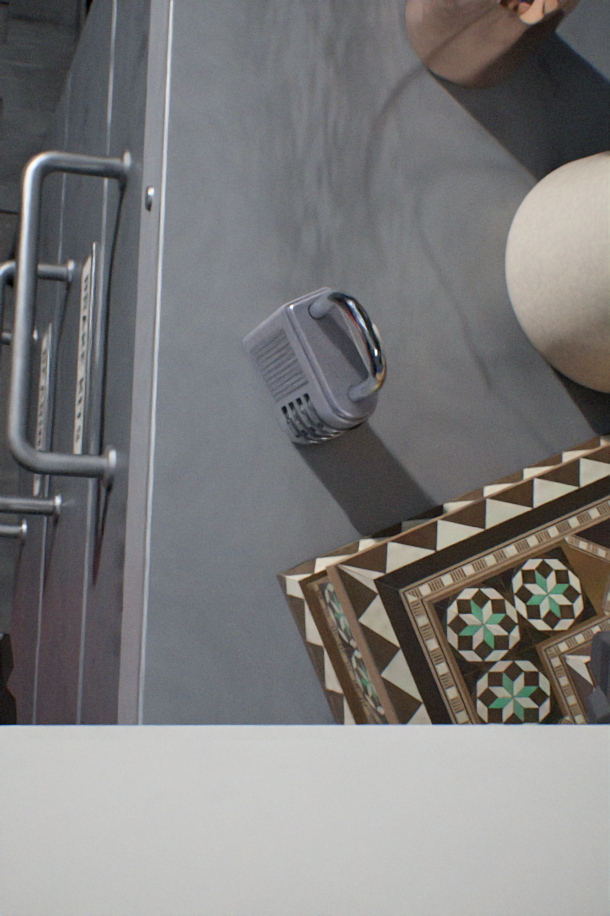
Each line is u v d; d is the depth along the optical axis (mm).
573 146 434
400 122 418
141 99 516
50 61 1343
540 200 399
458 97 425
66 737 127
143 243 418
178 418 385
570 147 434
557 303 387
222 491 386
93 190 631
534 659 329
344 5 418
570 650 331
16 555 867
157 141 406
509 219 424
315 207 406
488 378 415
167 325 388
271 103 407
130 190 526
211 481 386
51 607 673
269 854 107
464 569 332
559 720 329
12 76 1330
